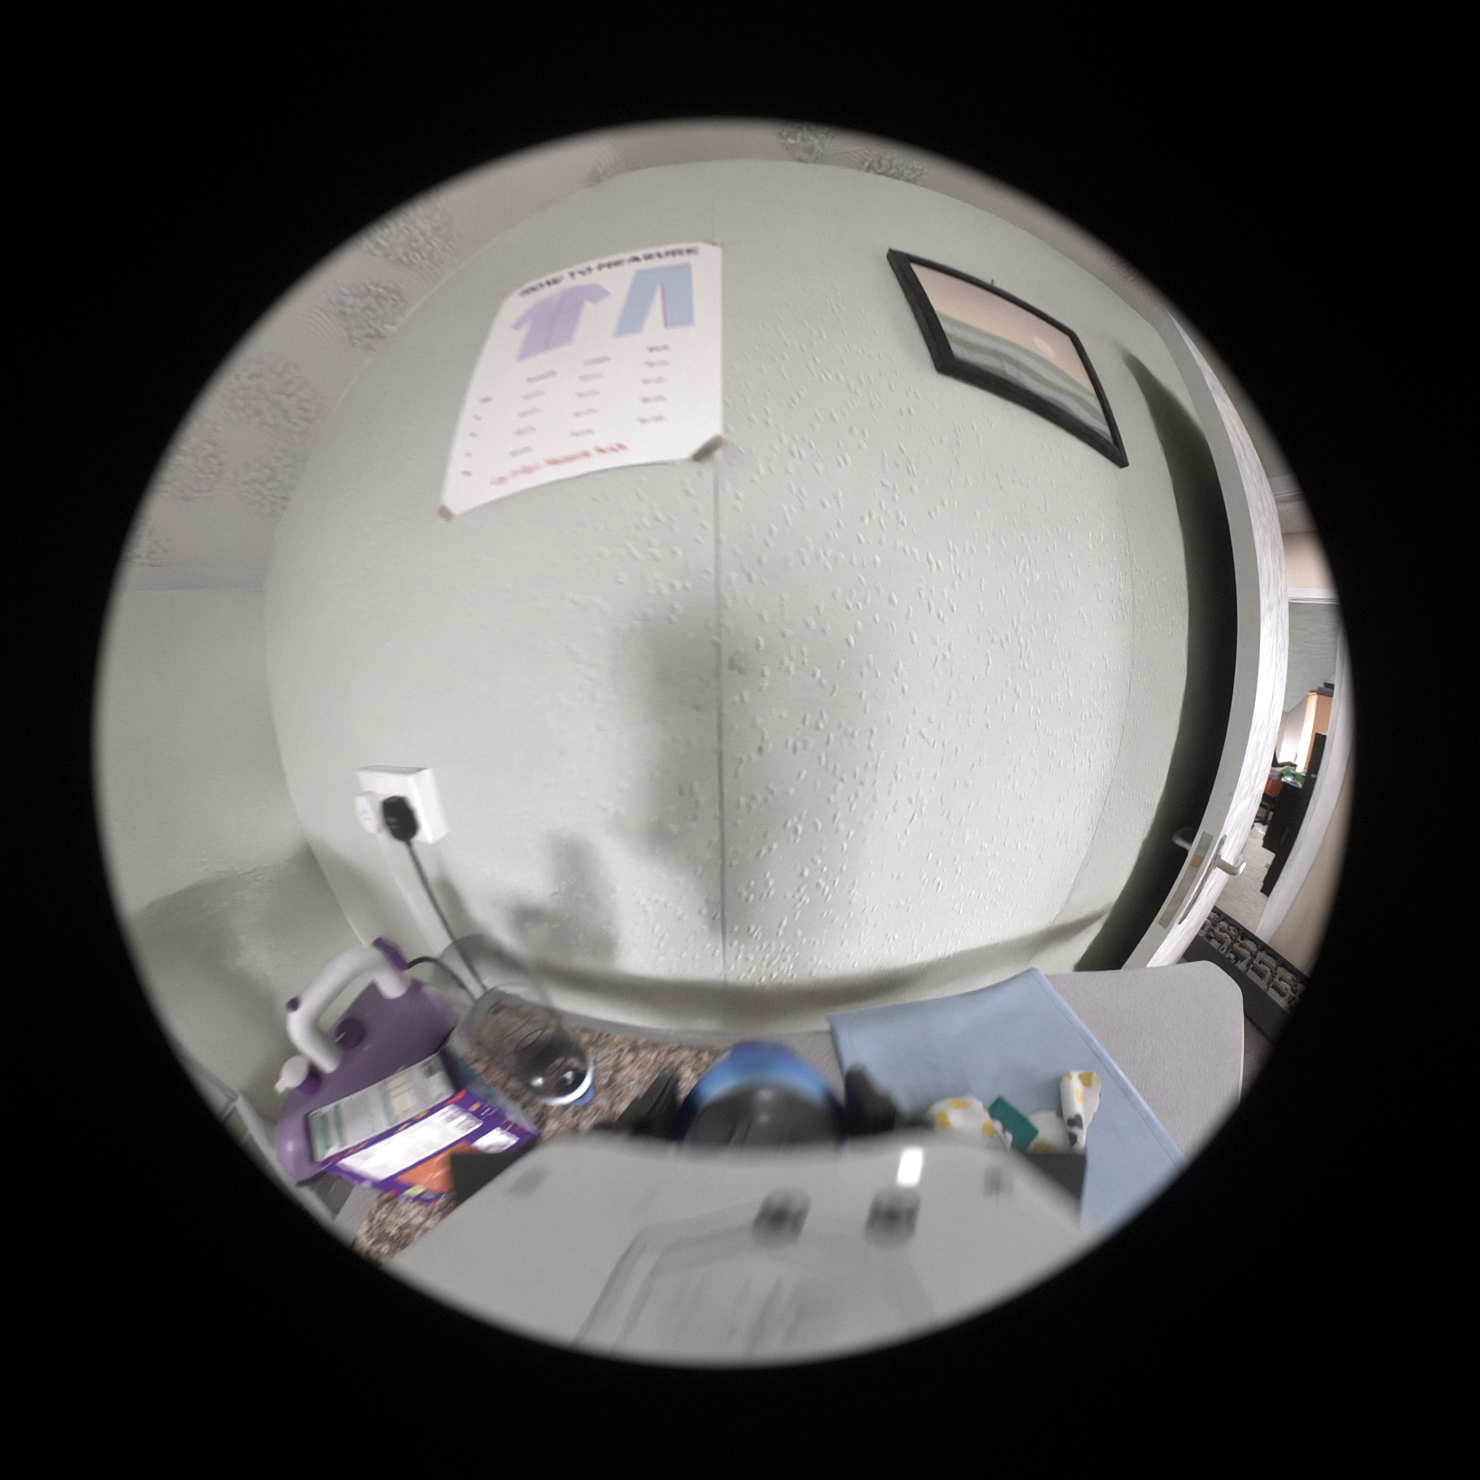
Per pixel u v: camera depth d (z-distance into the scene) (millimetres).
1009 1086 118
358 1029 108
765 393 171
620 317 139
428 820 267
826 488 195
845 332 139
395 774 248
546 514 208
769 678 236
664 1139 56
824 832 266
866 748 245
